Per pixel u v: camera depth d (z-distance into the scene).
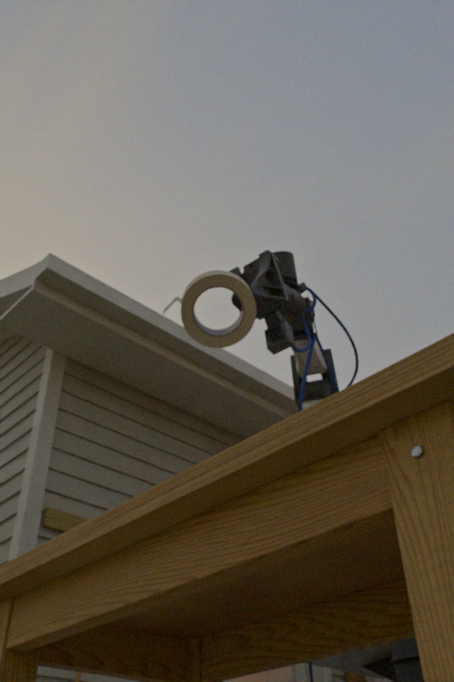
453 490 0.647
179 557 0.918
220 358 3.877
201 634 1.454
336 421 0.731
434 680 0.584
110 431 3.676
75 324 3.465
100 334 3.536
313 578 1.161
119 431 3.709
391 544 1.035
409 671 1.518
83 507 3.318
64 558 1.057
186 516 0.931
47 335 3.534
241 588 1.198
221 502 0.896
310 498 0.787
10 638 1.163
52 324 3.461
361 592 1.219
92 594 1.035
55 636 1.095
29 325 3.464
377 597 1.190
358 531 0.750
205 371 3.901
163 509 0.911
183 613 1.320
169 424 4.030
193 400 4.078
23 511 3.078
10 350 4.201
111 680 2.988
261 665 1.317
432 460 0.679
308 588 1.206
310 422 0.760
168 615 1.330
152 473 3.746
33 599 1.161
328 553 1.062
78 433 3.500
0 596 1.209
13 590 1.183
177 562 0.917
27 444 3.378
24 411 3.595
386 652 1.724
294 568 1.116
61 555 1.046
